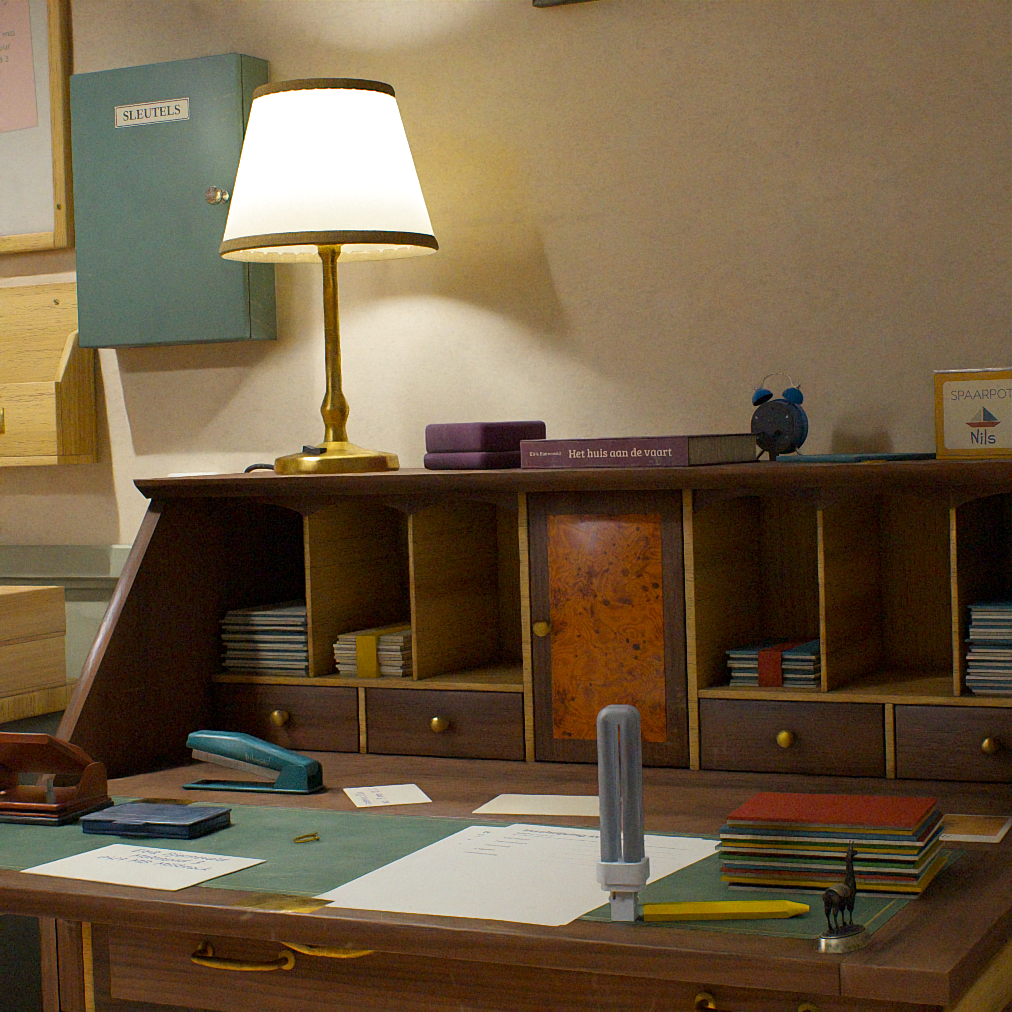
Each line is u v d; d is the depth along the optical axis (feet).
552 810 5.924
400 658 7.081
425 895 4.902
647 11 7.360
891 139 6.984
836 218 7.083
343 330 7.985
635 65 7.390
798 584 7.061
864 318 7.055
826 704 6.343
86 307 8.234
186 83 7.971
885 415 7.038
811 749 6.371
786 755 6.409
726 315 7.279
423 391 7.839
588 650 6.692
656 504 6.567
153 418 8.407
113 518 8.520
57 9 8.453
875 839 4.730
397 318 7.875
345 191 6.993
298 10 8.011
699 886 4.909
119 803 6.272
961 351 6.910
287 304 8.094
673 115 7.334
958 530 6.178
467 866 5.209
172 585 7.161
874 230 7.025
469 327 7.738
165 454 8.388
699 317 7.325
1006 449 6.089
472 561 7.386
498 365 7.691
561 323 7.568
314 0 7.977
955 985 4.131
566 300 7.554
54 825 5.930
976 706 6.152
